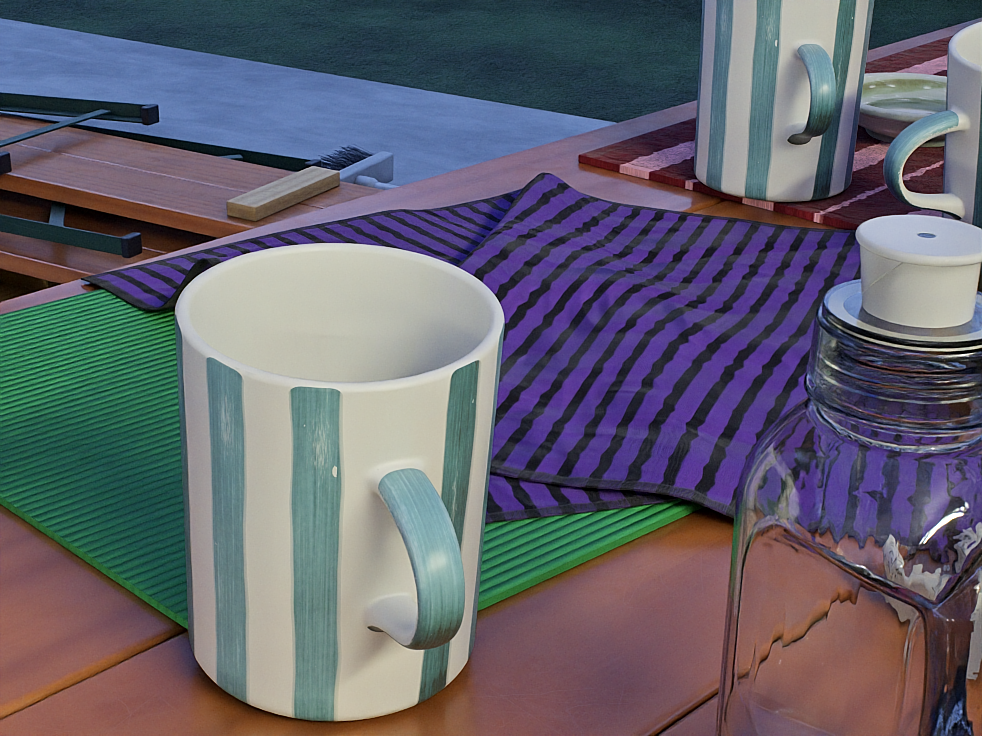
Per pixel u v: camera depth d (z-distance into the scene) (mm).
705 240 823
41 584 524
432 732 461
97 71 4275
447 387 425
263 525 435
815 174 861
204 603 462
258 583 444
